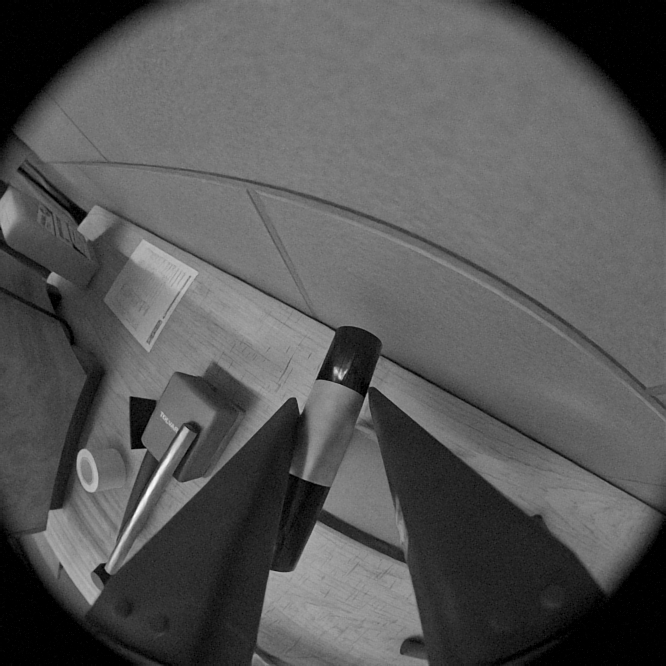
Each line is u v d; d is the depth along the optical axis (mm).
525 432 213
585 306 56
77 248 311
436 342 156
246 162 89
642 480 108
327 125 57
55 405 203
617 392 70
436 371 210
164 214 222
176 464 186
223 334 287
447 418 232
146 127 86
